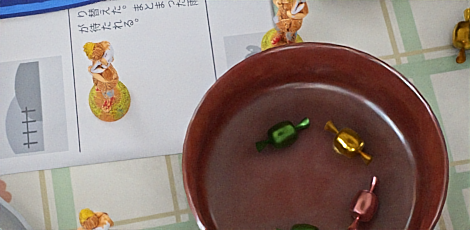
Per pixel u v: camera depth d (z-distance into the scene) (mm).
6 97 825
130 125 817
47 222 789
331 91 815
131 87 829
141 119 819
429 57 840
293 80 813
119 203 795
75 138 813
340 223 783
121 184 800
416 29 849
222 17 851
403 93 774
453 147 812
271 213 785
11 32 846
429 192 766
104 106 807
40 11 850
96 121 818
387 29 849
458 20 852
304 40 845
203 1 857
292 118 813
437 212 729
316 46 775
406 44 844
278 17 786
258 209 787
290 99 816
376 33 847
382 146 804
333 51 778
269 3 856
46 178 802
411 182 790
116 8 854
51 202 795
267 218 784
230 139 804
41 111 821
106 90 782
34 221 789
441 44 844
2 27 848
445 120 820
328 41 845
